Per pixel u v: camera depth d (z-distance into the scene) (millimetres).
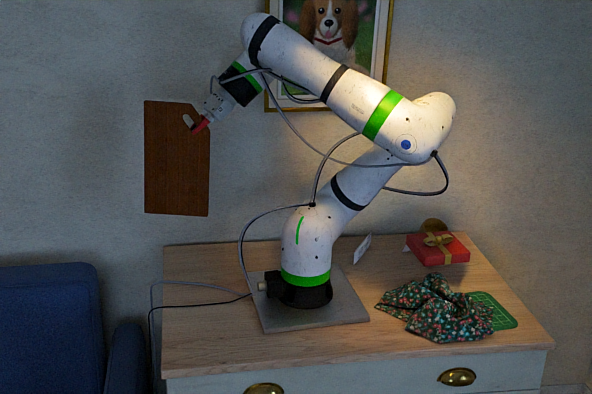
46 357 2063
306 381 1751
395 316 1874
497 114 2198
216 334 1785
